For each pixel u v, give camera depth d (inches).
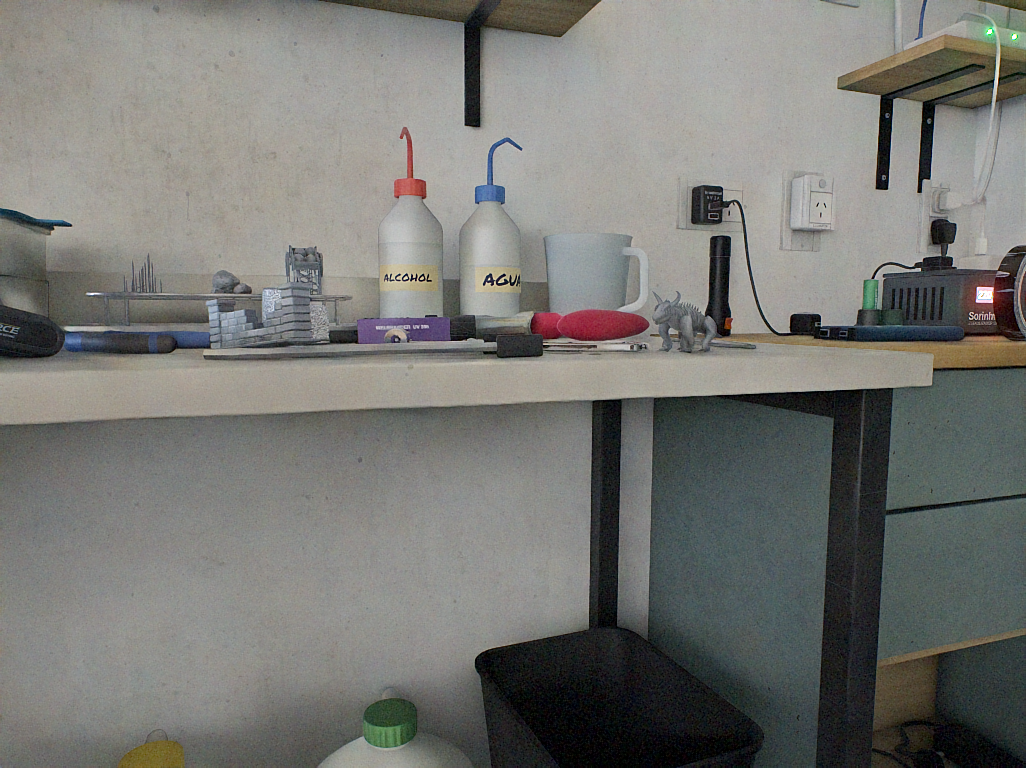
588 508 39.35
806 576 28.68
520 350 17.35
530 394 16.25
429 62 33.95
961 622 28.78
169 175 30.58
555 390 16.46
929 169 45.41
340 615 35.08
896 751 44.89
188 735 33.13
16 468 29.67
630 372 17.11
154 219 30.55
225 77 30.96
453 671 37.49
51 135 28.95
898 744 45.44
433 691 37.20
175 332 20.93
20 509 29.87
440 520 36.41
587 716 33.95
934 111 45.07
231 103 31.15
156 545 31.85
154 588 31.99
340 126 32.82
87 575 31.00
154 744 23.85
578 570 39.52
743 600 32.48
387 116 33.51
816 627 28.25
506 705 27.57
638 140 38.20
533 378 16.24
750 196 41.05
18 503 29.82
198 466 32.13
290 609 34.20
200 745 33.36
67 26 28.78
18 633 30.29
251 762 34.27
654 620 39.94
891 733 47.34
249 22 31.08
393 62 33.37
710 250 35.92
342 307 32.66
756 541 31.50
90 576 31.04
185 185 30.83
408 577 36.11
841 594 21.86
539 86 35.97
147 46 29.82
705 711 28.70
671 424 37.67
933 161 45.66
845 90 42.67
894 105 44.10
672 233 39.50
